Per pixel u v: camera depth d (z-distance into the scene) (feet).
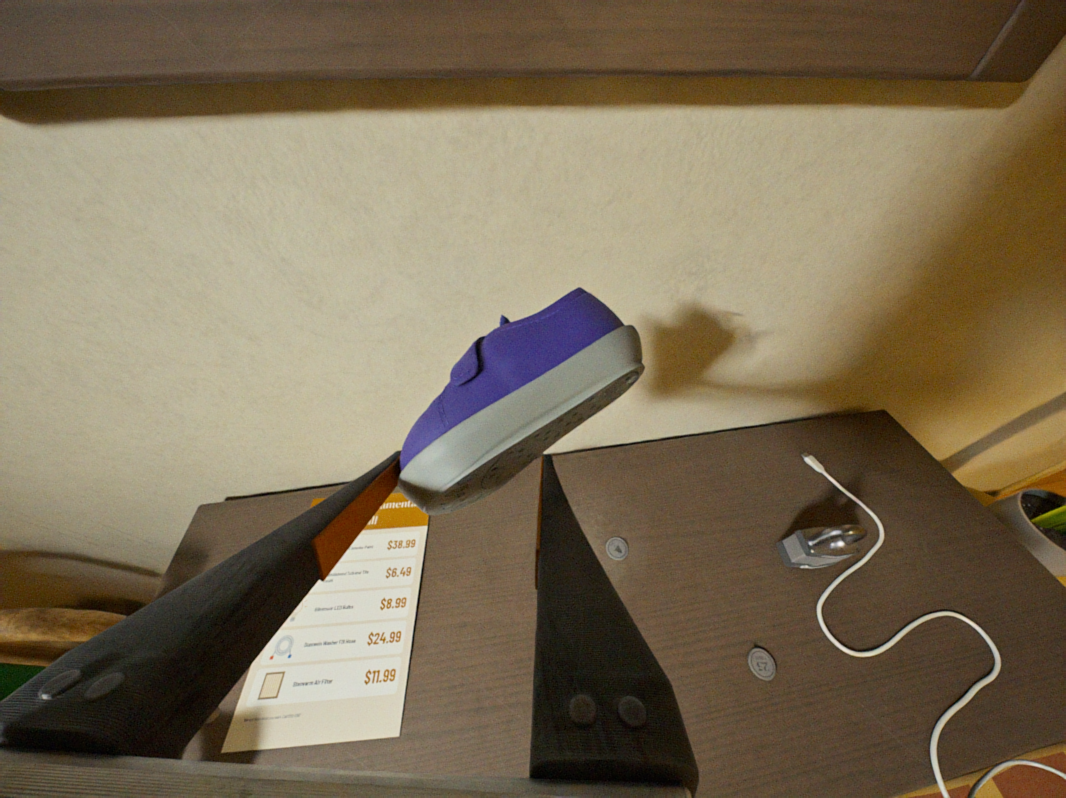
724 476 1.395
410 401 1.116
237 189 0.615
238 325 0.815
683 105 0.632
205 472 1.217
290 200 0.642
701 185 0.748
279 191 0.629
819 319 1.143
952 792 2.539
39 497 1.169
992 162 0.814
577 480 1.376
